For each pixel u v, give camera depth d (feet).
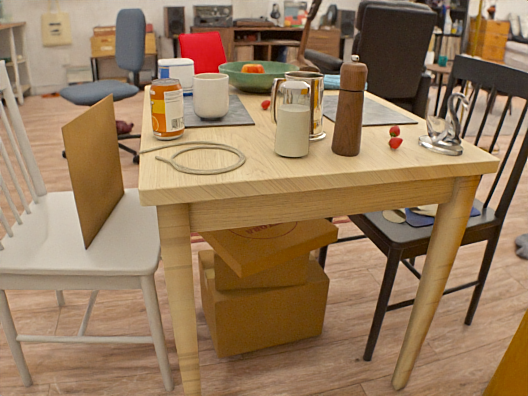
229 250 3.346
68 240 3.160
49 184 7.525
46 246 3.068
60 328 4.190
